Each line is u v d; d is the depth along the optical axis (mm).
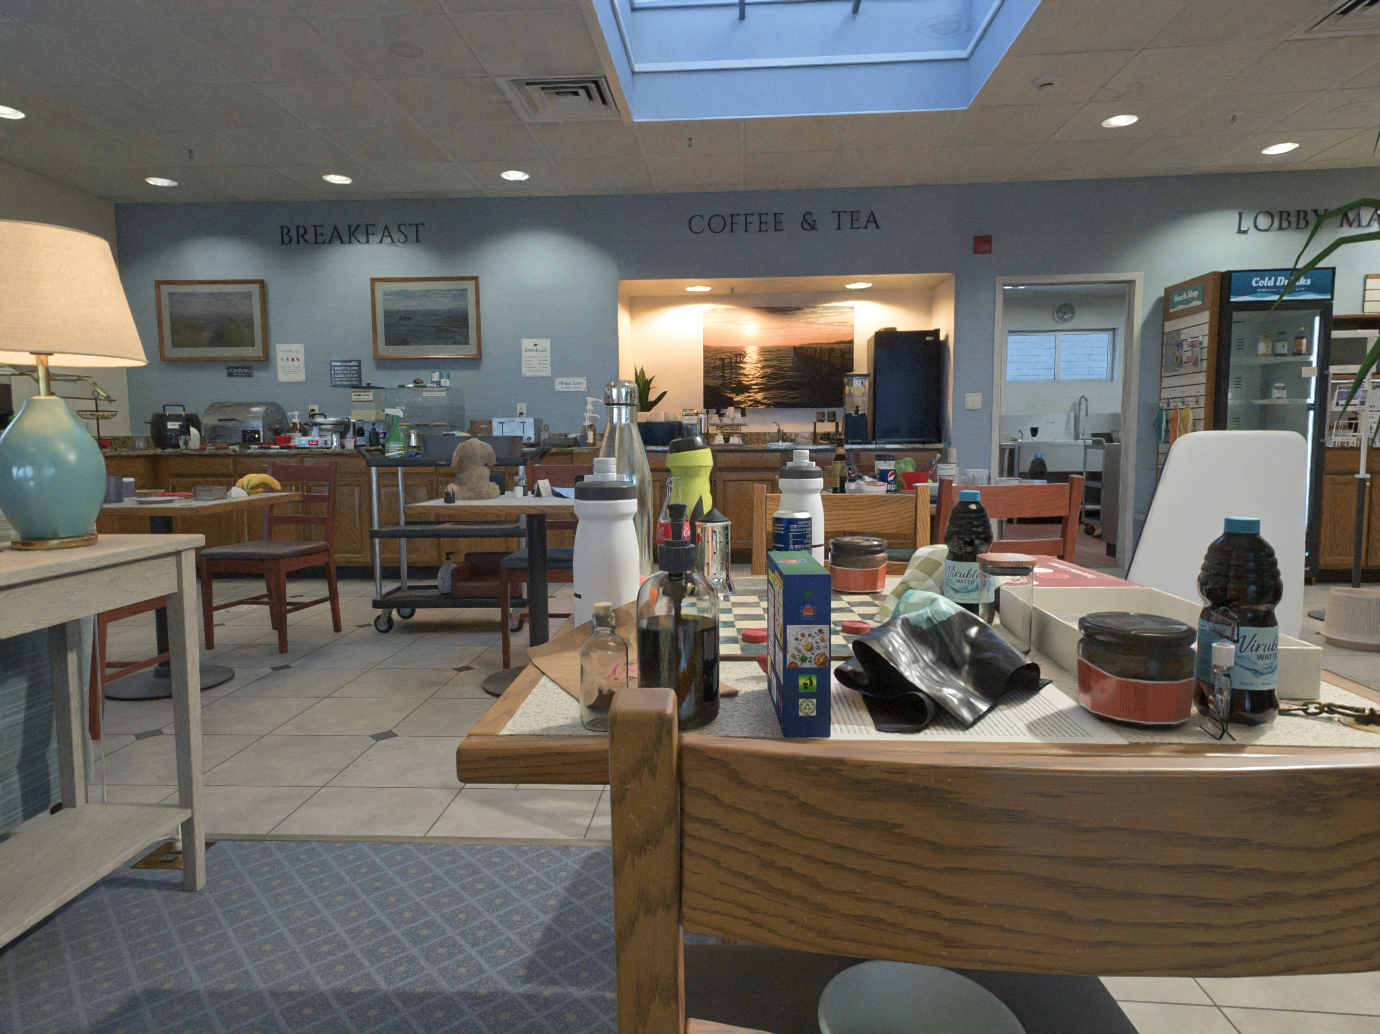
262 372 6413
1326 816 335
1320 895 338
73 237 1564
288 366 6392
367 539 5817
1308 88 4435
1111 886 334
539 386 6283
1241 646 675
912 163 5498
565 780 644
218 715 3030
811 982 777
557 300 6221
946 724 686
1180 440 2254
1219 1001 1484
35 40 3803
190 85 4253
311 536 5842
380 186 5913
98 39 3783
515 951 1625
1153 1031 1409
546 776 644
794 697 655
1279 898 336
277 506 5840
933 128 4878
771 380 6822
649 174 5678
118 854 1646
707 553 1234
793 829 350
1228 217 5872
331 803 2289
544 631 3323
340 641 4104
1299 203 5836
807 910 351
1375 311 5844
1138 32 3770
